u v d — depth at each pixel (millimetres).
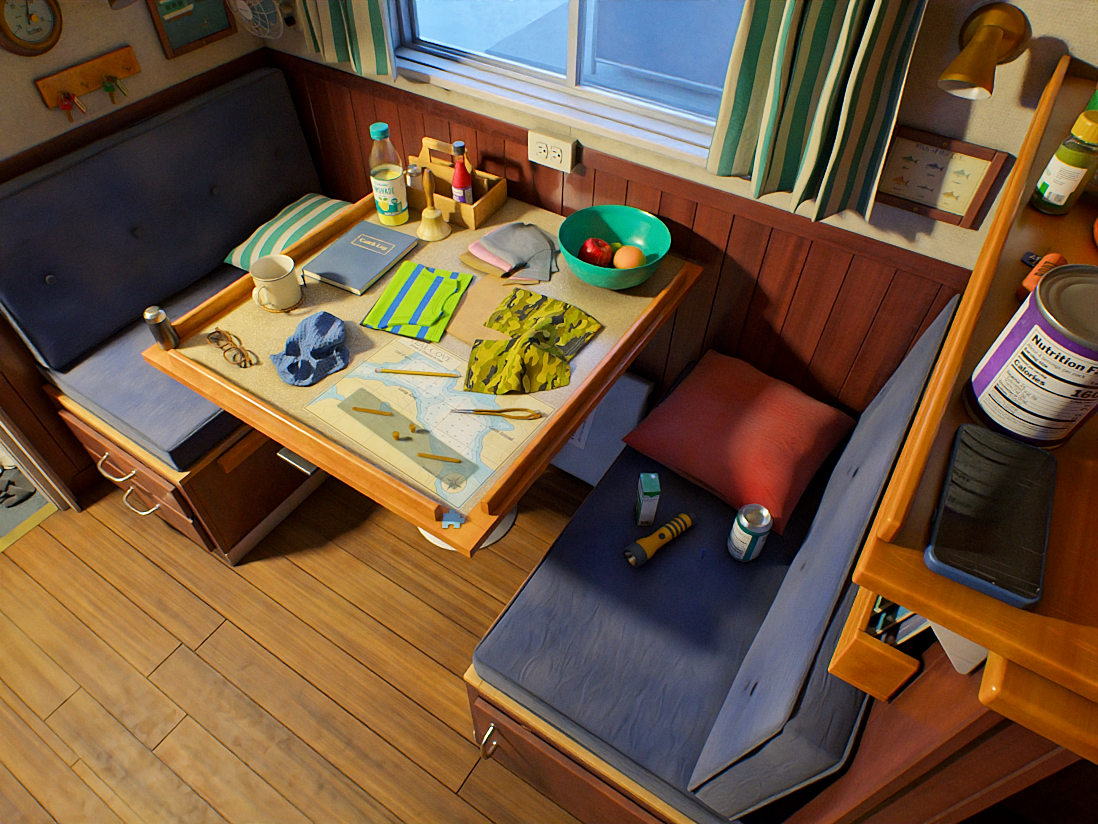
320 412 1285
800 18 1095
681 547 1396
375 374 1351
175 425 1614
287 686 1691
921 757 560
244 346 1403
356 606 1834
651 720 1196
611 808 1263
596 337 1425
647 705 1213
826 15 1090
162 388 1685
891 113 1129
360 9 1546
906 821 643
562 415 1242
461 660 1736
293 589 1862
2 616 1805
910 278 1356
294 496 2005
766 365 1688
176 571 1895
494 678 1260
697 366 1633
